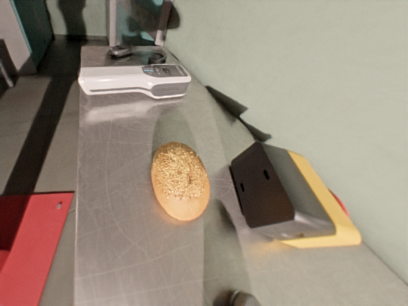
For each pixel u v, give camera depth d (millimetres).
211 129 242
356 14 148
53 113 1074
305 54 186
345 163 163
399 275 138
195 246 126
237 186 170
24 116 1010
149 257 116
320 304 113
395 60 131
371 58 142
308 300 114
